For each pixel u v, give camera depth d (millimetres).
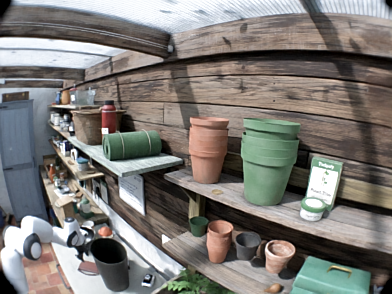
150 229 1331
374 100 446
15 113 2159
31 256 494
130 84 1293
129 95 1311
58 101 2446
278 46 614
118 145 906
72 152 2027
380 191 425
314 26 513
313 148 611
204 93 892
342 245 538
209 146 679
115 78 1439
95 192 1957
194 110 941
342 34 456
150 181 1243
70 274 1011
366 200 459
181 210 1081
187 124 980
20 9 408
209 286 827
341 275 422
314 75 576
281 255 606
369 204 476
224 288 818
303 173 606
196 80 913
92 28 666
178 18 754
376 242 315
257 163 534
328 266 480
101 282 1029
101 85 1634
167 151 1101
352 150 518
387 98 412
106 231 1456
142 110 1220
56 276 1675
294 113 644
